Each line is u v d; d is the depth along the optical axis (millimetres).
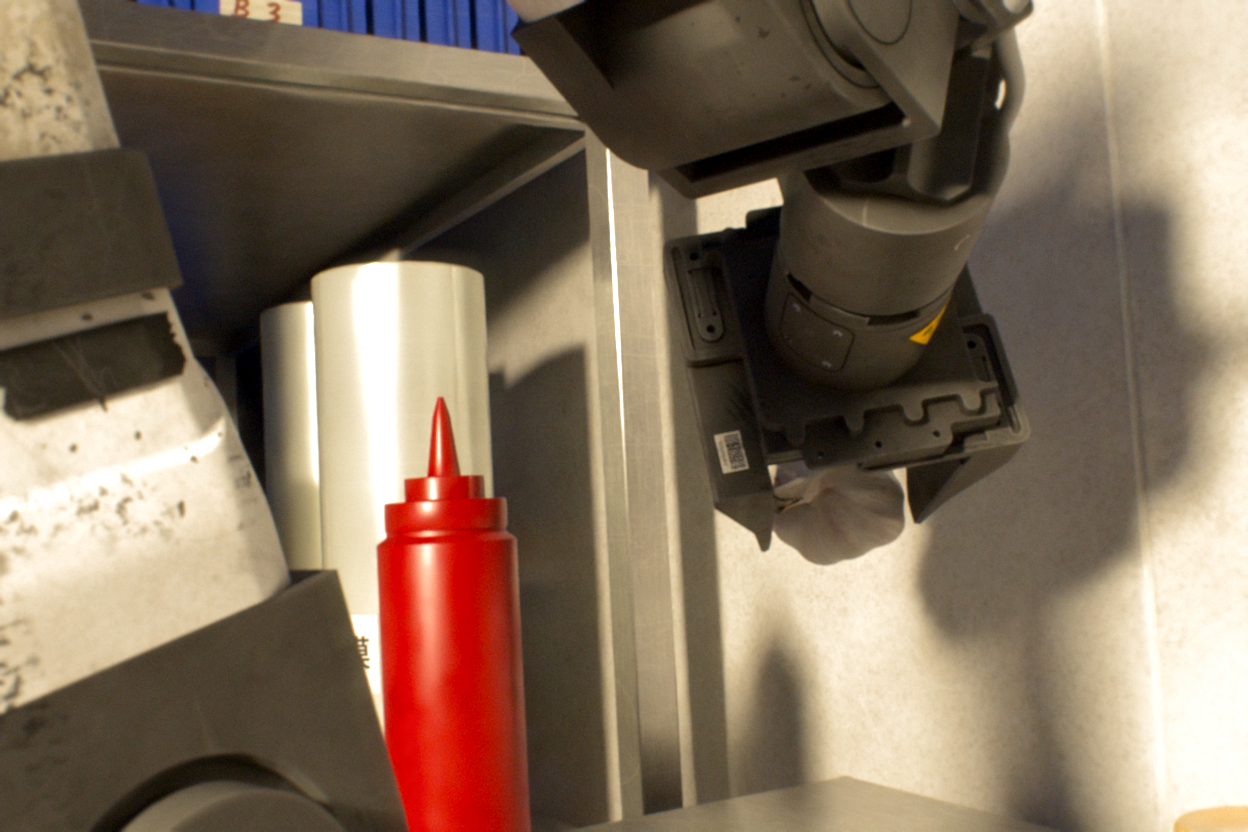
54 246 151
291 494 948
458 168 1011
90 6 653
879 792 677
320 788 165
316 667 166
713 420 441
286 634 164
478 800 463
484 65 762
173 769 151
